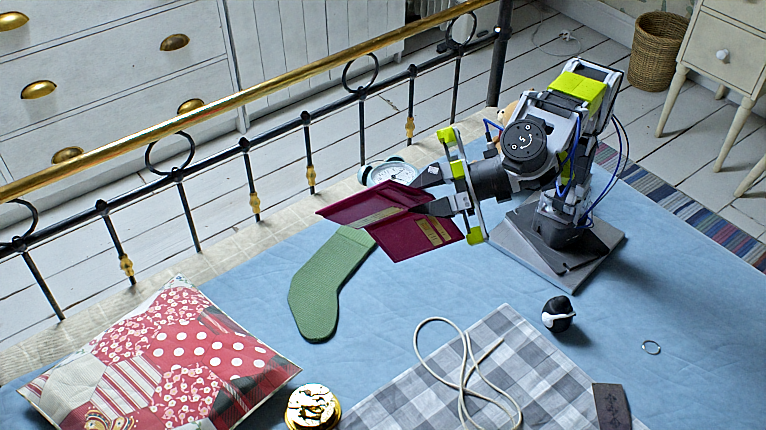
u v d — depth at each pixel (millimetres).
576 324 1196
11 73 1864
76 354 1064
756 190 2329
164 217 2215
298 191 2309
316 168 2395
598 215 1392
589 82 967
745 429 1056
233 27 2235
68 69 1959
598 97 950
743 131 2565
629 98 2714
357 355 1147
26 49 1851
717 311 1219
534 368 1130
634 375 1123
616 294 1245
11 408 1066
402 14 2699
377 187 862
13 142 1982
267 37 2346
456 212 908
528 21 3150
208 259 1312
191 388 1008
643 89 2748
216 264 1302
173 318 1102
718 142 2516
